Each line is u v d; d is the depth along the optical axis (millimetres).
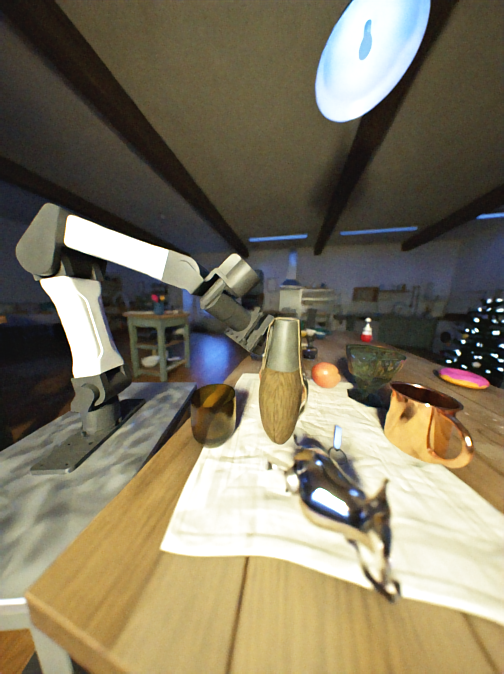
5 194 2754
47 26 935
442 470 231
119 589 129
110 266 5635
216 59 1166
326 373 431
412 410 247
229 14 984
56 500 225
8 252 3619
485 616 121
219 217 3111
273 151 1843
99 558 144
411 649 109
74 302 286
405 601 127
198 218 3328
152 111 1495
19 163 2115
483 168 1975
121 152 1914
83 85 1170
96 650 107
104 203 2919
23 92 1387
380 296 4503
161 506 182
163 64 1199
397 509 185
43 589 127
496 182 2179
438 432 233
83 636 111
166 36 1072
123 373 353
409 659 106
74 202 2691
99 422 326
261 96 1364
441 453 238
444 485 212
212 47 1112
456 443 282
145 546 152
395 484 212
